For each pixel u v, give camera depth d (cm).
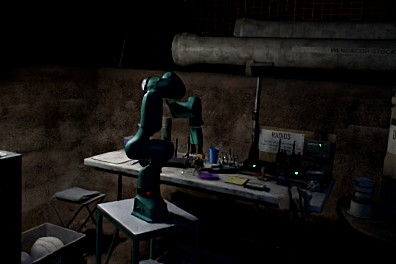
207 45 374.2
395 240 168.1
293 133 250.4
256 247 246.6
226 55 367.0
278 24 393.2
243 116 329.6
